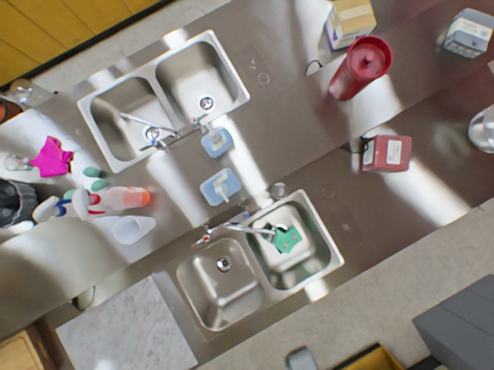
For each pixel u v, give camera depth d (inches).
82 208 19.09
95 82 37.47
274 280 38.92
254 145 31.11
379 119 31.24
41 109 37.28
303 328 70.65
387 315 70.79
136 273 36.05
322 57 37.59
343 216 36.40
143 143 44.52
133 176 30.95
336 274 35.99
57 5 58.35
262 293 37.51
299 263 42.16
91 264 30.42
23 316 30.13
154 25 75.17
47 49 67.10
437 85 31.44
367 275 71.35
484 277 70.68
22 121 37.20
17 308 30.17
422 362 69.43
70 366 35.42
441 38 31.75
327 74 31.54
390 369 65.91
